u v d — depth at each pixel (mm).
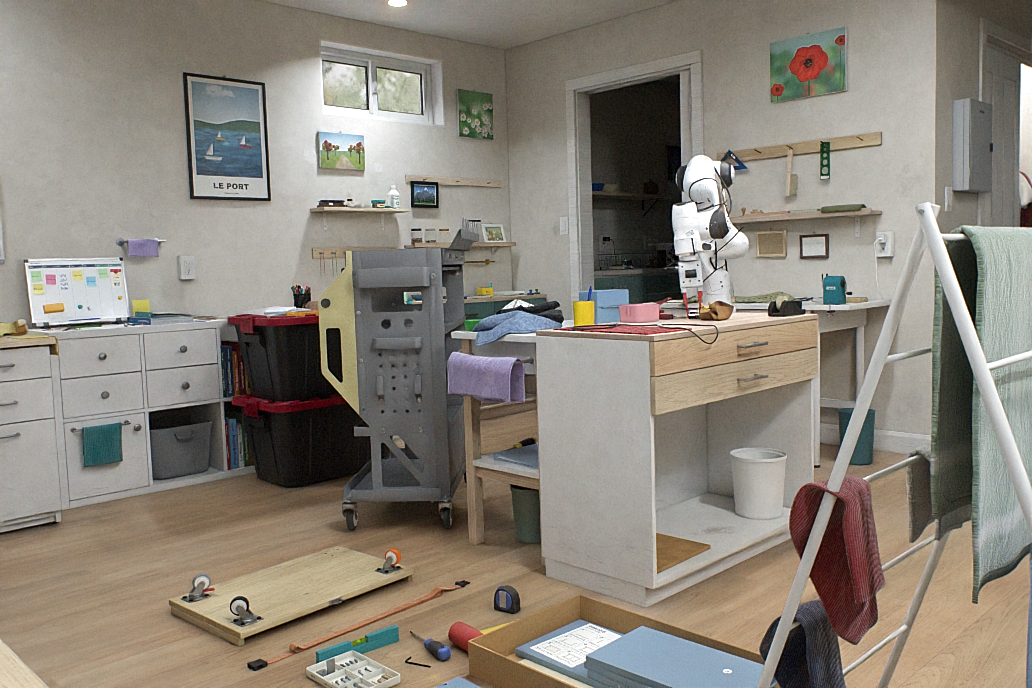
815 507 1115
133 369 3870
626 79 5234
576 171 5563
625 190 6885
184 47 4417
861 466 3998
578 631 2254
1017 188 4990
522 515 3049
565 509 2643
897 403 4238
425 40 5469
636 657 1989
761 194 4664
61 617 2524
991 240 1039
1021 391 1124
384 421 3213
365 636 2235
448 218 5649
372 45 5198
